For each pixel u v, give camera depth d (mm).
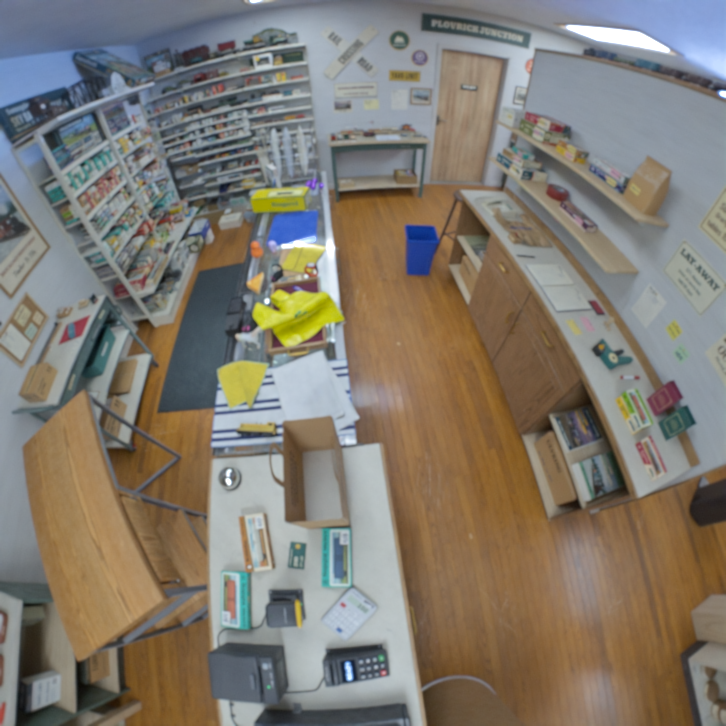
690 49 888
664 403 948
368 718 465
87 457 897
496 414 2026
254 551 776
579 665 1005
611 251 1192
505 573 1427
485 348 2357
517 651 1138
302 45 2361
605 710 782
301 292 1266
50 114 960
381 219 3518
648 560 1289
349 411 1036
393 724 440
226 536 831
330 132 3384
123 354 2385
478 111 3280
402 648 637
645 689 784
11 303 1156
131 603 621
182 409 2105
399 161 3844
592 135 1131
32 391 1101
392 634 664
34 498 770
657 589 1155
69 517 753
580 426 1431
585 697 869
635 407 963
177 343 2479
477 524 1615
